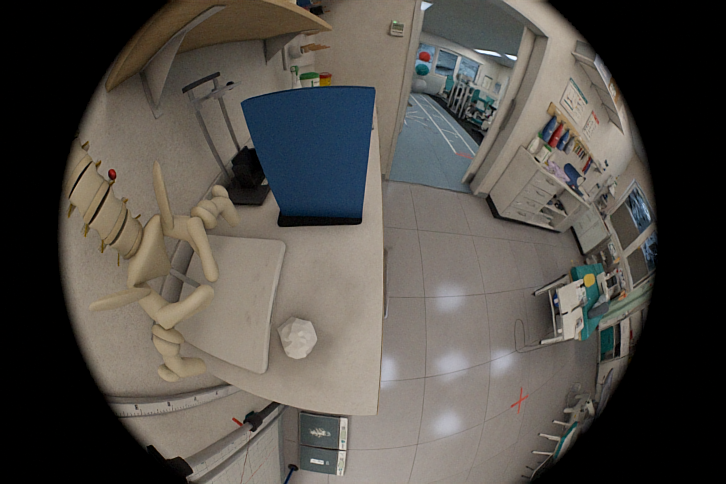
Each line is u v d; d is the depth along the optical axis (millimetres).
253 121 165
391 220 1487
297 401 171
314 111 165
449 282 1204
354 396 184
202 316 205
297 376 194
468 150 2461
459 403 688
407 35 570
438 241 1398
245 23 98
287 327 204
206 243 166
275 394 172
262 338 207
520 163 1108
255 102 143
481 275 1237
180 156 213
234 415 279
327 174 252
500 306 1080
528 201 1216
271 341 219
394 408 719
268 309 233
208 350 176
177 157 205
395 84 927
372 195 390
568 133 586
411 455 466
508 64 2234
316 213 336
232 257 273
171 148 180
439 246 1372
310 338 203
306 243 317
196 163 269
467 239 1428
